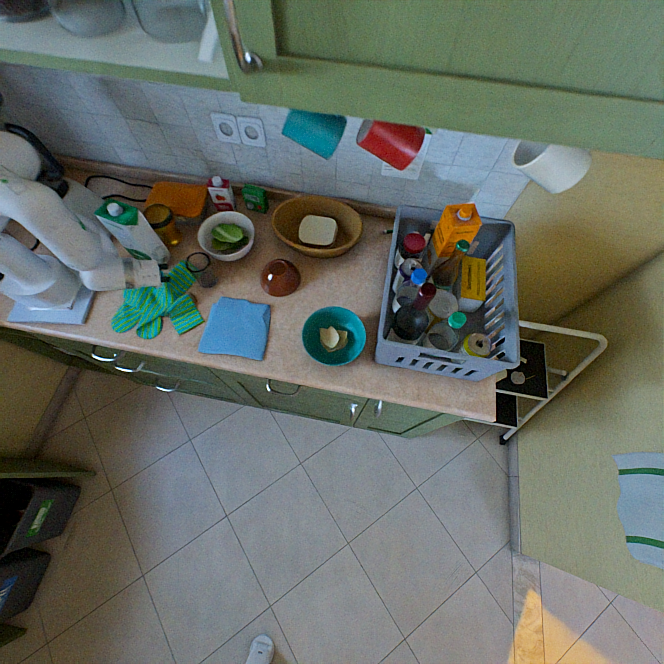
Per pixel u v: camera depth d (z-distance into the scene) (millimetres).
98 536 1452
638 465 862
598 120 385
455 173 867
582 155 529
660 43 321
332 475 1561
